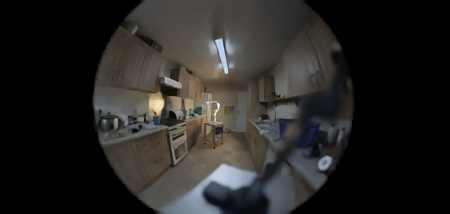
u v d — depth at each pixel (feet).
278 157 0.477
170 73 5.968
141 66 2.503
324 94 0.369
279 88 5.581
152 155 2.417
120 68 1.428
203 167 4.348
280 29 2.301
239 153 6.426
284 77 4.767
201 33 3.234
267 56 4.849
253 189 0.439
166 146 3.482
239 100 12.894
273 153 2.616
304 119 0.377
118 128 1.490
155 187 1.666
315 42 1.053
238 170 1.316
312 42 1.183
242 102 12.853
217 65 7.119
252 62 6.068
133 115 2.882
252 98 8.197
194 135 7.095
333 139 0.876
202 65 7.125
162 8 1.229
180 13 1.793
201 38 3.624
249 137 7.157
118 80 1.454
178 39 3.442
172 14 1.720
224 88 13.773
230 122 13.399
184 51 4.730
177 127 4.539
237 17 2.221
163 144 3.286
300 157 1.244
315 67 1.383
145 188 1.251
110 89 1.411
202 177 3.405
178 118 6.093
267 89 6.480
